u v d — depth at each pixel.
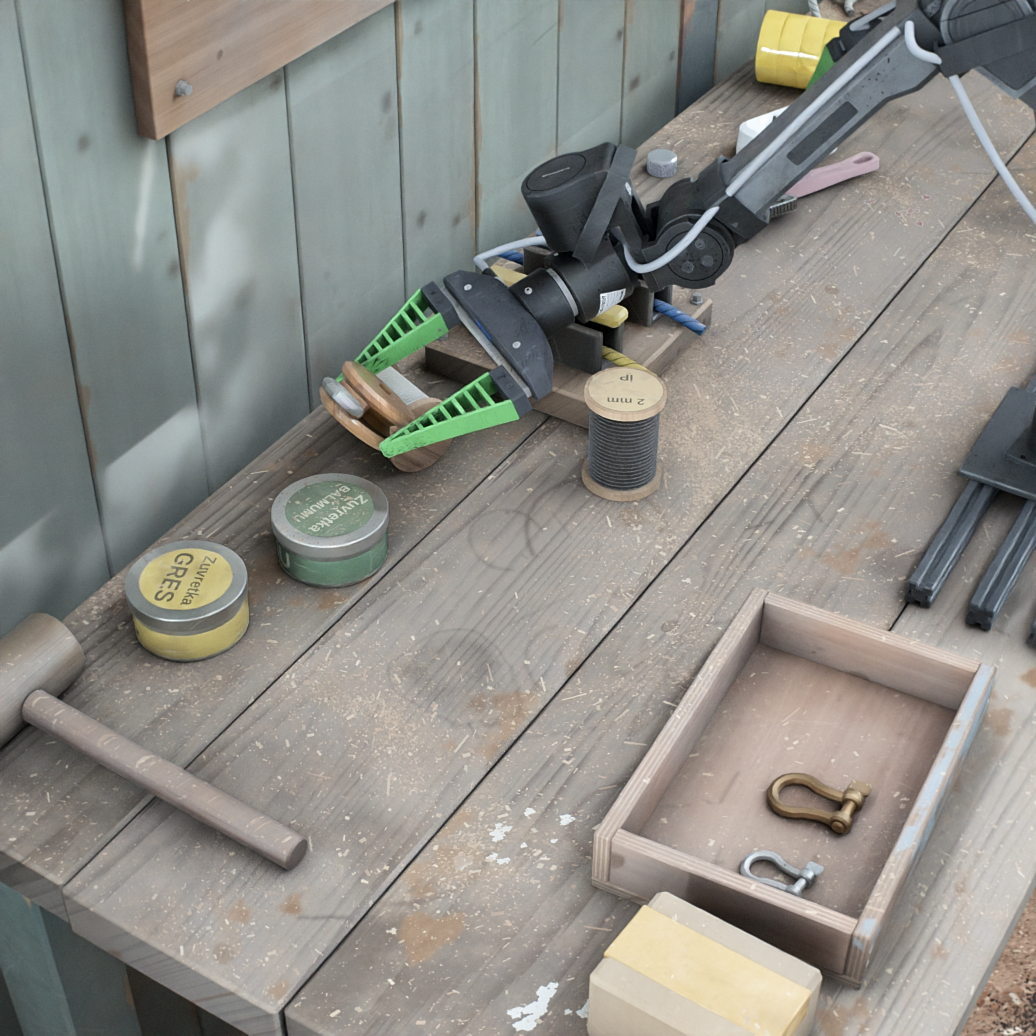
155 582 1.270
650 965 0.994
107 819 1.154
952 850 1.137
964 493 1.390
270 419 1.539
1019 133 1.929
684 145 1.890
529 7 1.674
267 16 1.304
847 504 1.415
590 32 1.799
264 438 1.541
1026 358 1.581
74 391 1.295
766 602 1.250
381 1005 1.044
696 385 1.541
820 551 1.370
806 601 1.325
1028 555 1.352
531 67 1.718
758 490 1.428
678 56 2.006
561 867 1.127
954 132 1.927
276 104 1.388
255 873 1.121
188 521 1.393
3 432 1.242
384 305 1.638
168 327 1.367
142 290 1.325
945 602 1.324
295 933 1.084
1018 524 1.361
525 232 1.827
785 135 1.236
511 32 1.661
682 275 1.322
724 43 2.099
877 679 1.241
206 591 1.263
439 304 1.379
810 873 1.097
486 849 1.139
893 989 1.053
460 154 1.660
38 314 1.232
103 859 1.127
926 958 1.070
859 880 1.107
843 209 1.786
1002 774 1.189
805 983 0.984
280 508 1.336
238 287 1.431
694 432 1.488
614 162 1.298
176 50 1.229
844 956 1.039
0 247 1.175
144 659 1.272
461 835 1.148
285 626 1.300
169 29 1.215
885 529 1.391
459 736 1.216
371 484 1.359
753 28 2.160
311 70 1.412
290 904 1.102
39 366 1.251
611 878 1.101
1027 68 1.178
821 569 1.353
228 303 1.424
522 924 1.092
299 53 1.355
